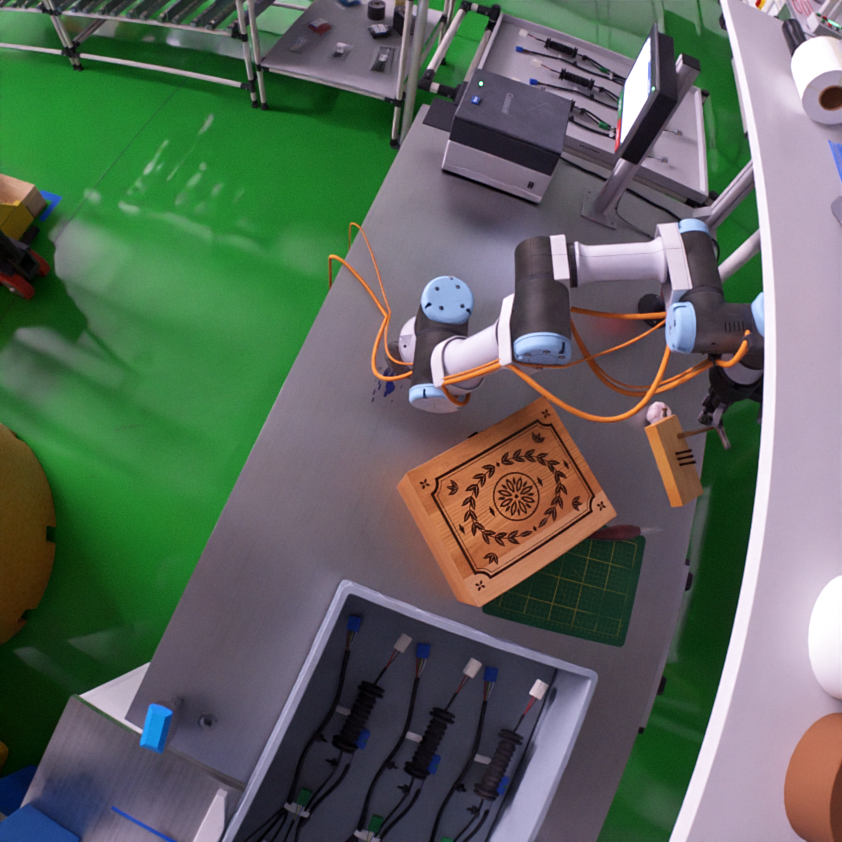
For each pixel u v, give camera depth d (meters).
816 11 1.737
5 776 1.286
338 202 2.257
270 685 0.779
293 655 0.802
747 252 1.007
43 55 2.871
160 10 3.012
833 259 0.460
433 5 2.969
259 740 0.737
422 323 0.866
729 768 0.264
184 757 0.745
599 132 1.301
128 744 0.726
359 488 0.925
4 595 1.347
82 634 1.527
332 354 1.036
